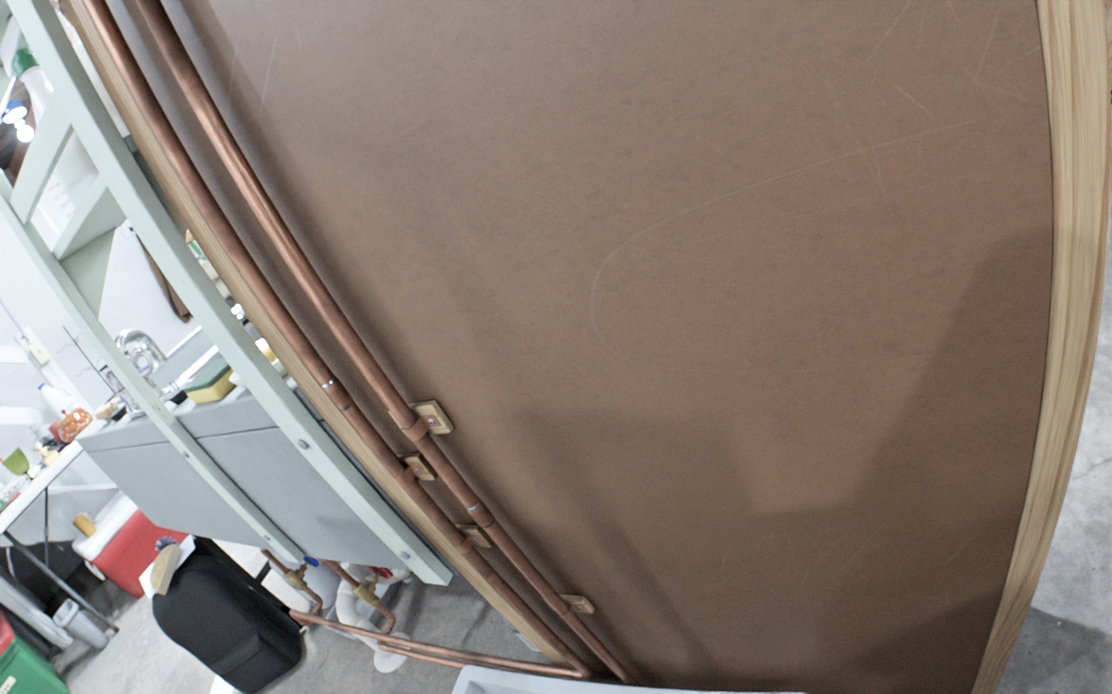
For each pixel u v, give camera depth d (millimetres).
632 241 315
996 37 193
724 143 266
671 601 562
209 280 443
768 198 277
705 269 313
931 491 368
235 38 294
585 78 264
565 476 469
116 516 1881
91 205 441
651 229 307
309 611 1463
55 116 360
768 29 226
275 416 519
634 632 638
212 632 1140
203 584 1121
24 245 511
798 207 275
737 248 300
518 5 249
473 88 282
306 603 1500
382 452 492
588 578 576
